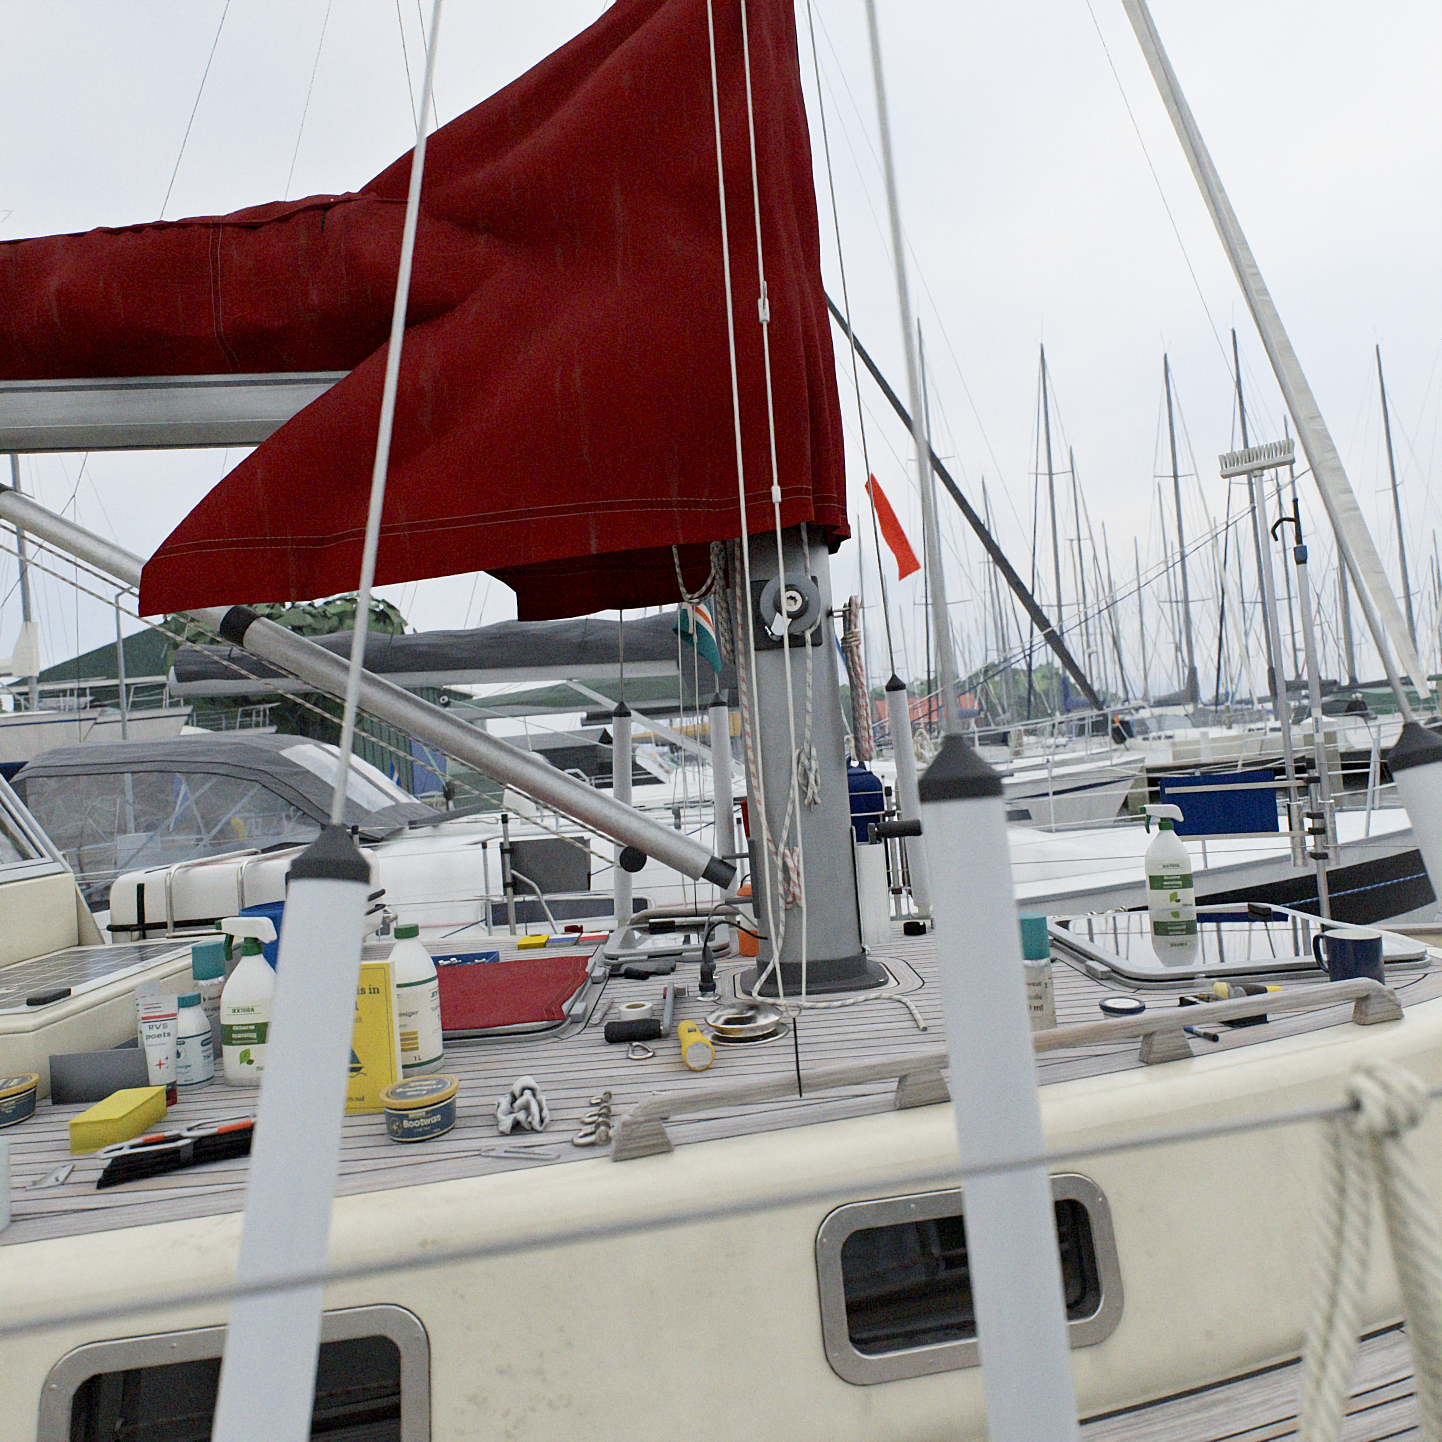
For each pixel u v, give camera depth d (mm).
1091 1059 1343
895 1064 1216
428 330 1785
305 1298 571
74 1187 1179
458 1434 993
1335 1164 442
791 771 1880
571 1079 1436
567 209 1744
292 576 1759
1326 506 918
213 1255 1004
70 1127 1290
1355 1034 1362
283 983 616
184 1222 1060
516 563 1686
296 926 624
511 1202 1061
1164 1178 1191
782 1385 1051
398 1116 1234
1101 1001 1457
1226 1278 1178
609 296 1707
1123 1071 1290
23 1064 1531
